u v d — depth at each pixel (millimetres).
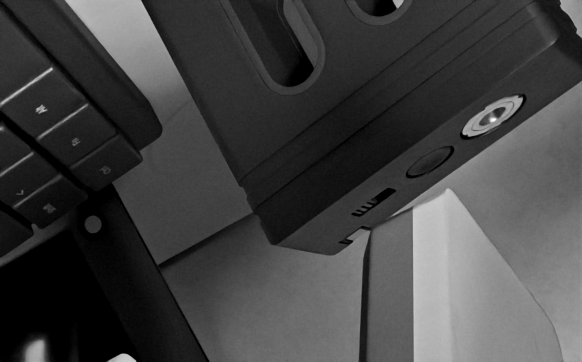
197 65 176
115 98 352
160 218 468
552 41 154
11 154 335
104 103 351
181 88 389
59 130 338
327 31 167
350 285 521
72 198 375
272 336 523
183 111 403
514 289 112
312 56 411
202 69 176
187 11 177
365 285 105
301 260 526
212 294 530
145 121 372
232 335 525
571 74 166
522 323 110
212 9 175
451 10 159
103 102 350
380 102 164
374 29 164
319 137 168
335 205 168
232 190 476
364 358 98
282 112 170
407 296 99
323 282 523
